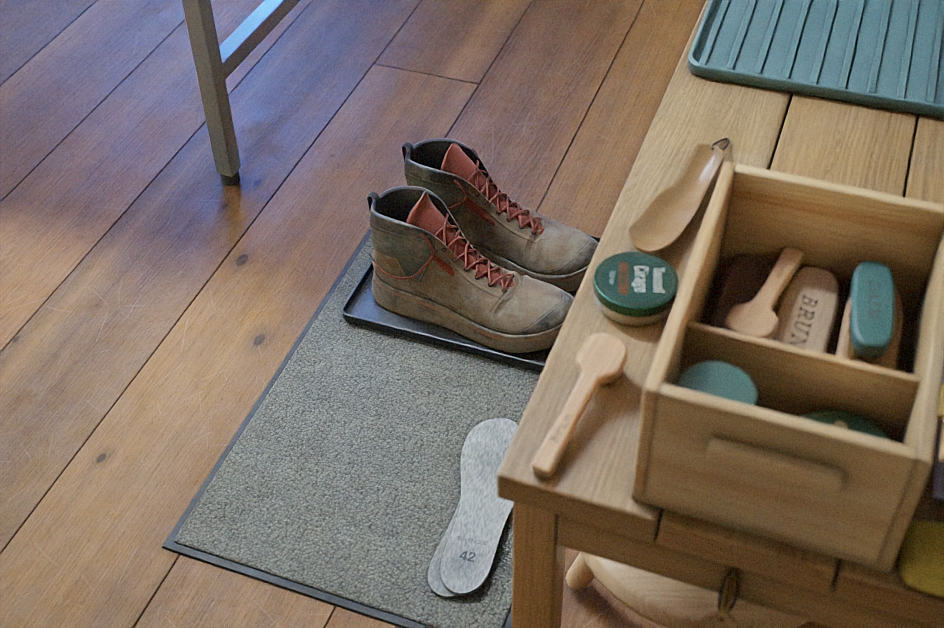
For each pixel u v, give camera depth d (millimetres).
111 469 1530
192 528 1451
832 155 1210
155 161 1997
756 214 1018
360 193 1921
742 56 1334
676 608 1079
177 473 1522
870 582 854
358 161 1982
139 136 2050
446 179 1668
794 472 808
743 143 1229
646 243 1105
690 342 919
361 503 1471
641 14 2292
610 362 971
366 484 1492
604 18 2285
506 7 2324
